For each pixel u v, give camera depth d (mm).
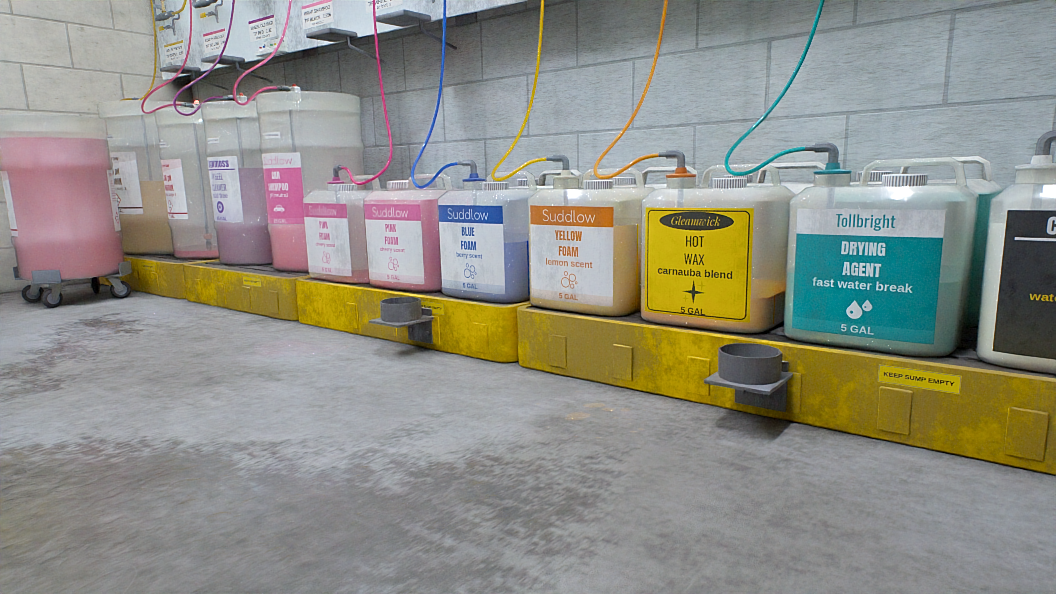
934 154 1608
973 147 1560
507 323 1735
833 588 794
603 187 1575
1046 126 1477
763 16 1795
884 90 1650
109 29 3350
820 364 1253
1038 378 1061
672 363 1443
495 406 1433
